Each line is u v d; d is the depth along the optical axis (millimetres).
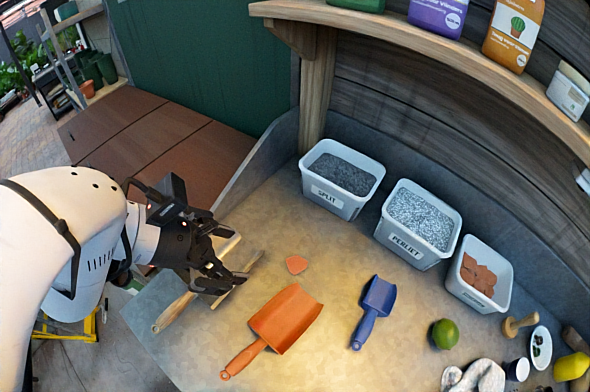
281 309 472
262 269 530
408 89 414
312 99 559
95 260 152
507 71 159
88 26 1331
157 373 1111
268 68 634
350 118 566
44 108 3807
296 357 415
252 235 582
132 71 1265
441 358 368
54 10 879
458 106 353
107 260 168
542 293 349
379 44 387
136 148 864
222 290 324
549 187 262
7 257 65
